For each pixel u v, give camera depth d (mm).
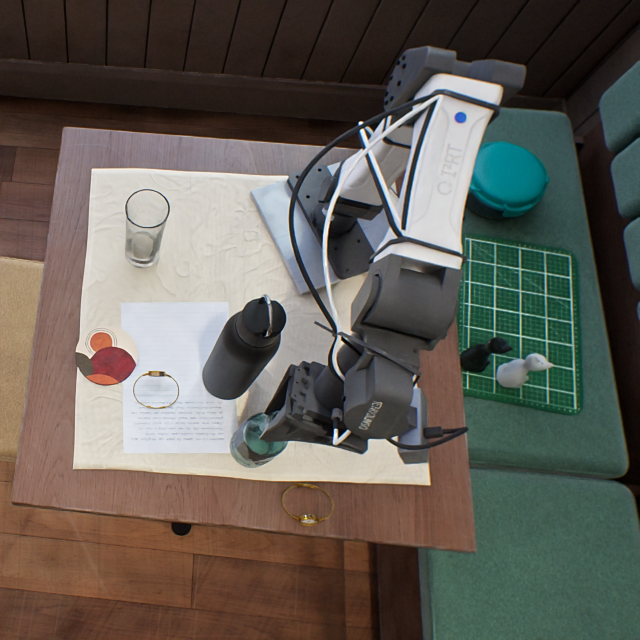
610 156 1506
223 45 1846
